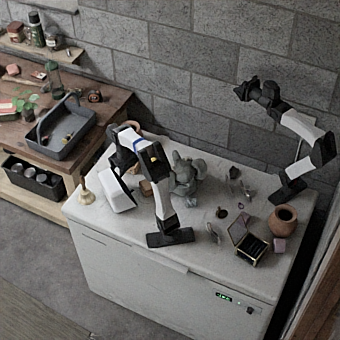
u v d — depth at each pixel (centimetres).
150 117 266.6
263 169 253.8
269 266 189.4
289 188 206.8
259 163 251.9
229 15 196.1
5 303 269.8
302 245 285.1
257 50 202.4
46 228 305.2
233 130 243.6
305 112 213.7
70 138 231.7
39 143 220.7
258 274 187.2
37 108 234.0
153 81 245.2
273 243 193.9
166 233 191.1
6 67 275.2
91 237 217.2
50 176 301.1
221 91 228.7
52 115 240.1
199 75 228.0
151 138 237.8
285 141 232.1
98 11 227.8
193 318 230.3
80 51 250.2
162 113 259.5
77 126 239.6
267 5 184.7
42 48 253.3
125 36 231.7
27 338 255.7
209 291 200.9
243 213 200.0
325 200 248.2
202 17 203.1
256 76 197.2
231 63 213.9
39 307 268.0
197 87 234.1
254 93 194.9
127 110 271.5
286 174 202.3
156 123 267.7
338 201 161.9
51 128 239.1
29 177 287.2
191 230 200.4
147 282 224.2
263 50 200.9
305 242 281.6
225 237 199.0
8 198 298.7
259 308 190.8
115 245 211.2
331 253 140.8
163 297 228.4
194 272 194.0
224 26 201.2
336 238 134.9
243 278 186.2
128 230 202.2
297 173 197.1
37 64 276.0
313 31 183.1
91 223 206.1
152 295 233.0
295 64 198.1
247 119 233.7
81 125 240.0
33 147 227.5
